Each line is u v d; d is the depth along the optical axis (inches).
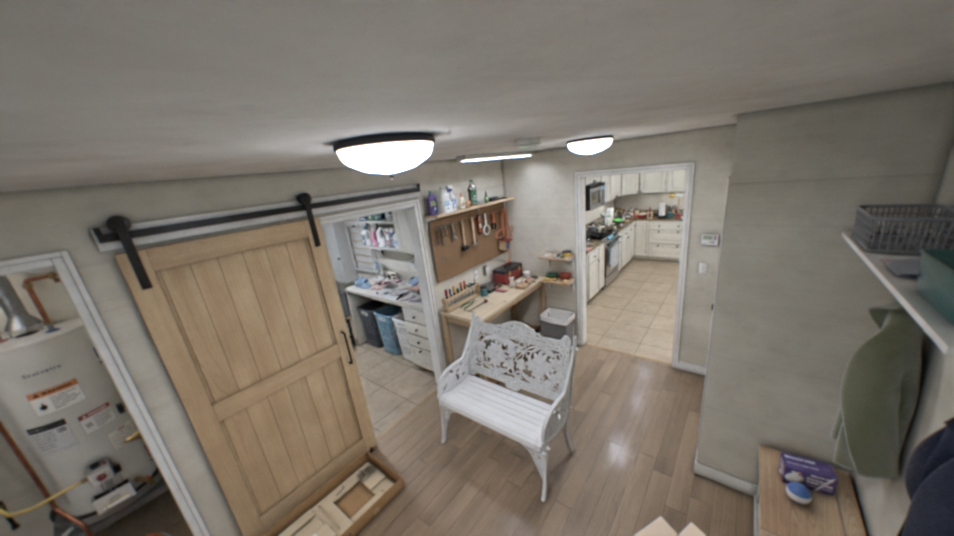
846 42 20.35
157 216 70.45
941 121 53.42
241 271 81.97
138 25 9.41
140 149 29.61
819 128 61.69
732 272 76.74
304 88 17.11
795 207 66.93
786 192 67.07
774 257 71.32
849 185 61.57
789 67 26.07
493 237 164.13
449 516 92.58
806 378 74.33
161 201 70.69
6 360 72.54
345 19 10.42
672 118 61.05
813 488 70.71
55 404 78.16
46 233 59.45
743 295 76.79
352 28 11.08
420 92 20.67
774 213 69.15
